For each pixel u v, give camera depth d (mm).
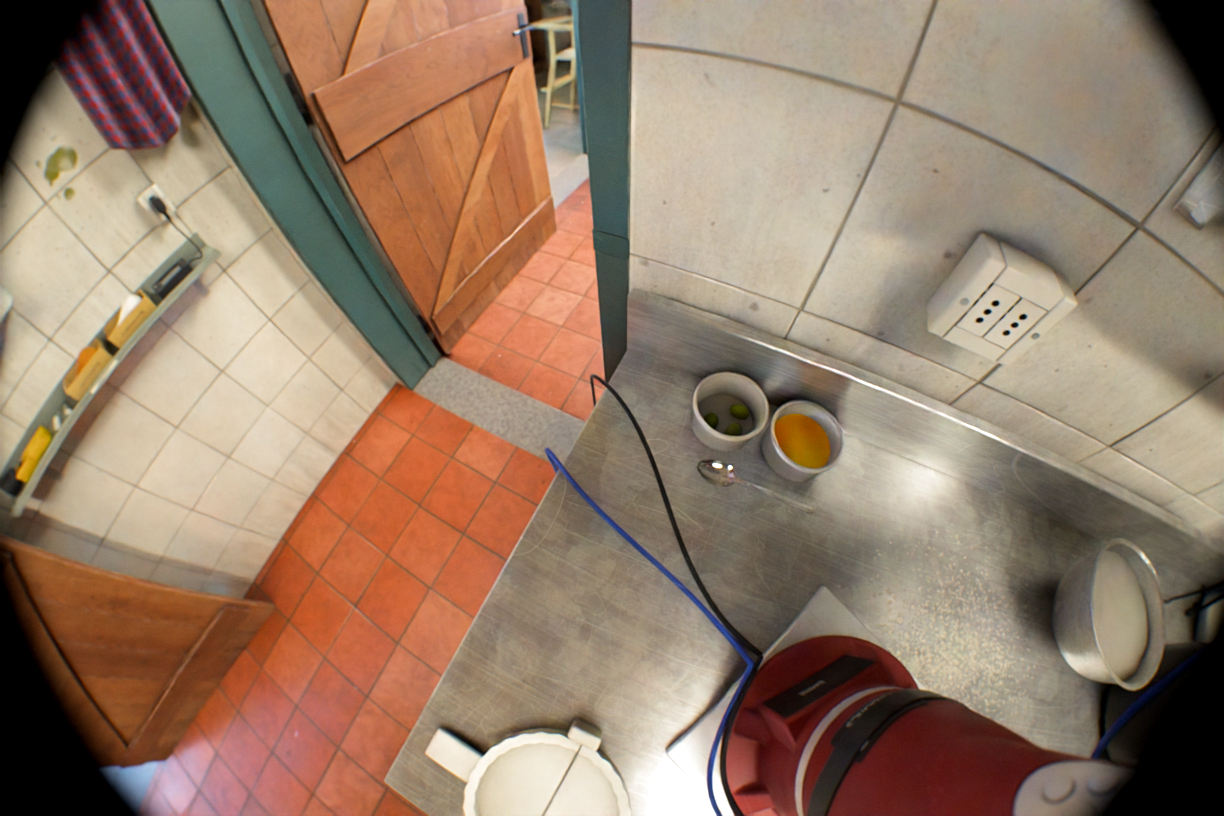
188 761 650
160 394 670
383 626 1024
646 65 244
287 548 1136
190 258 657
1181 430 194
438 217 1253
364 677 932
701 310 408
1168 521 237
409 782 244
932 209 228
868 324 333
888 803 118
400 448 1362
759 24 192
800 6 173
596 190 357
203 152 594
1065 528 343
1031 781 72
